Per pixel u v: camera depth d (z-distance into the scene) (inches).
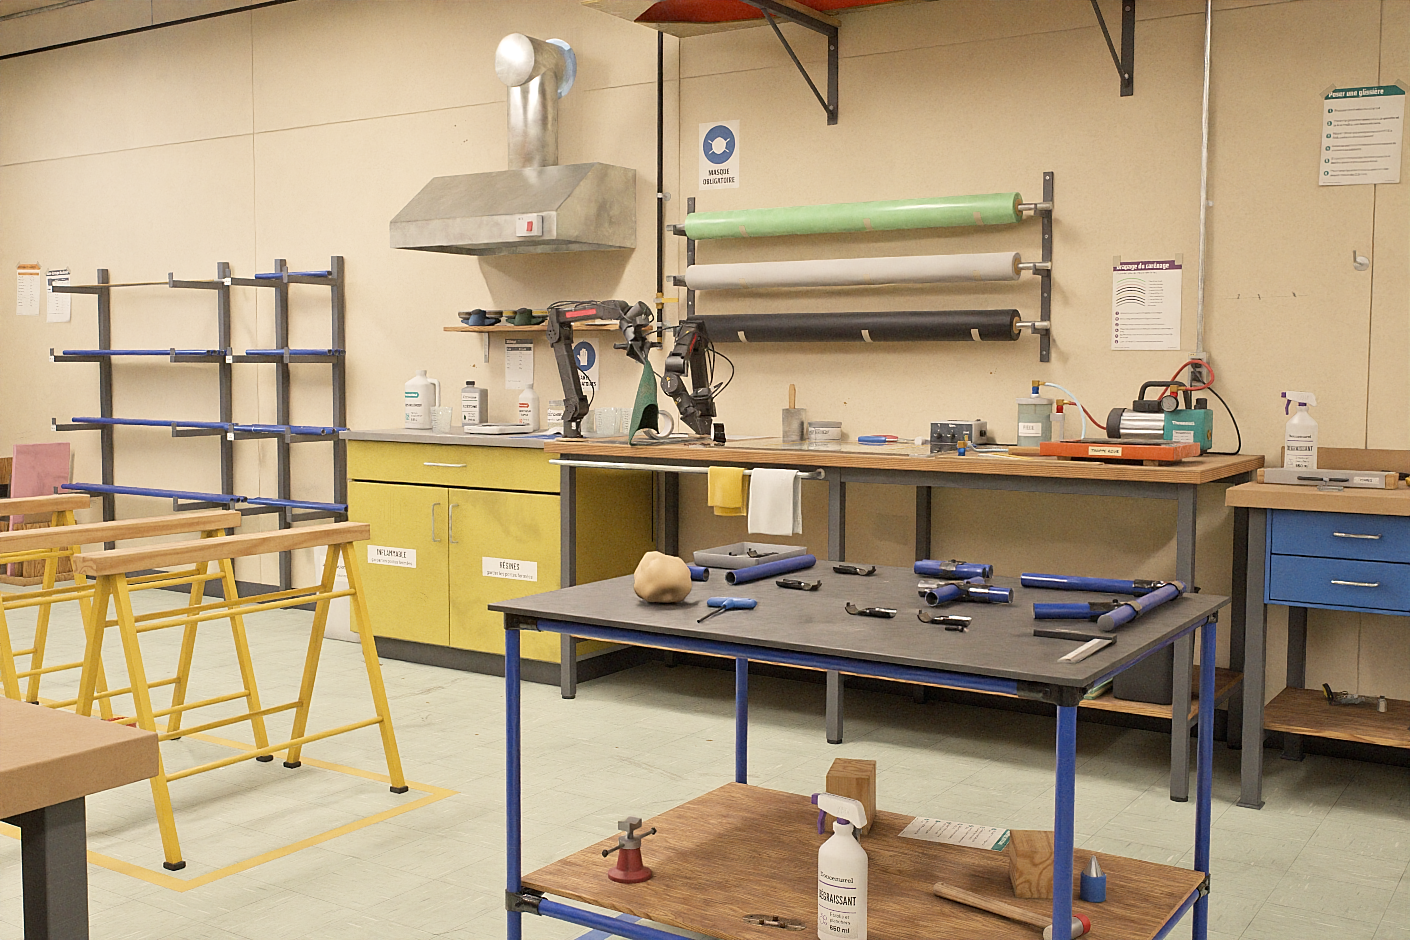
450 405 244.12
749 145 208.93
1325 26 165.65
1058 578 111.12
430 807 149.07
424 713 188.93
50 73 301.66
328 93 256.23
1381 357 164.33
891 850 113.28
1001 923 98.56
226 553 142.50
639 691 202.06
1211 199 173.71
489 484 207.53
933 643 89.92
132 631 132.62
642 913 100.45
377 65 249.20
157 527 160.86
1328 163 166.15
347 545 156.28
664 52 216.20
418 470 215.17
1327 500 142.31
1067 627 95.54
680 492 218.99
